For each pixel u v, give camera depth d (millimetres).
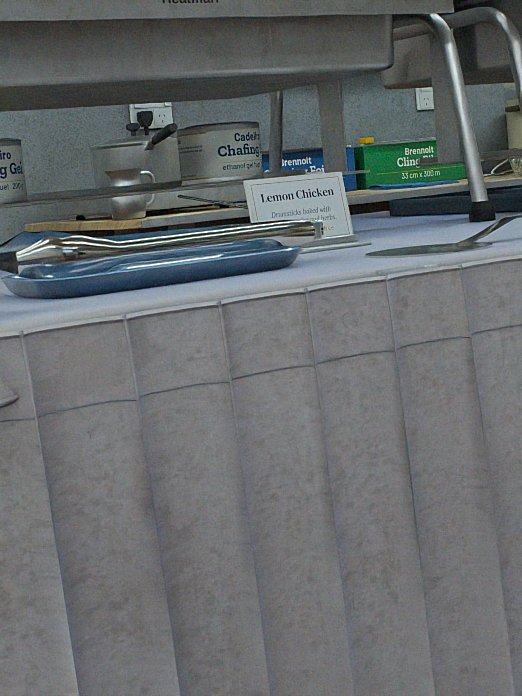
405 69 1565
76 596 713
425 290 835
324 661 803
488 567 855
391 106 3617
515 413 881
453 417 849
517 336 876
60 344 703
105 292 823
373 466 820
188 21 1129
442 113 1490
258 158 1314
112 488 724
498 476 875
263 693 767
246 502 755
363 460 815
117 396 719
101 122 3155
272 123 1556
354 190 3370
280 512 785
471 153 1270
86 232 3153
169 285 844
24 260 832
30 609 699
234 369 758
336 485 802
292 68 1192
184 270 845
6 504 691
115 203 2587
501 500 878
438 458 847
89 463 716
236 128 1290
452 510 855
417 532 833
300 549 794
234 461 755
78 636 712
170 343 739
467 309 840
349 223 1088
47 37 1062
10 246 897
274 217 1055
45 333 698
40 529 693
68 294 811
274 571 784
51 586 695
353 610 817
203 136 1288
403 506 823
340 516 806
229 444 754
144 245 871
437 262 862
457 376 847
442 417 847
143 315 727
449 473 853
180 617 751
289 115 3440
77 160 3128
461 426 850
